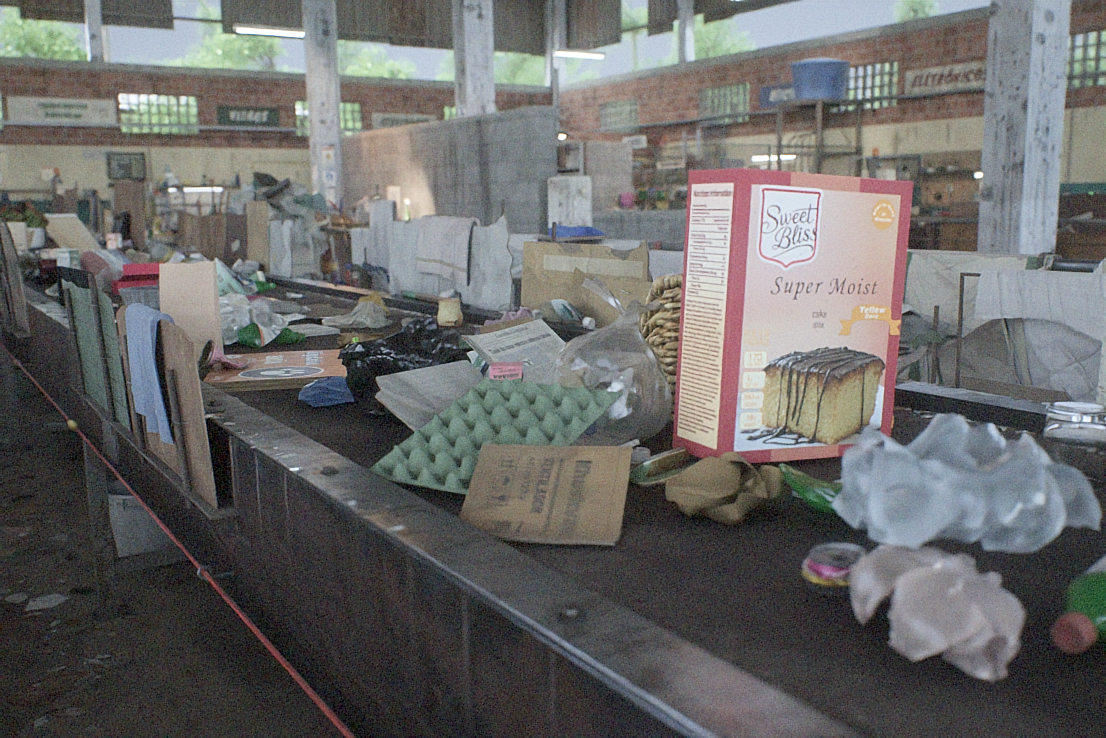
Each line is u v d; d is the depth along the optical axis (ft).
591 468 4.365
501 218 11.163
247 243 19.072
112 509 11.653
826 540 3.955
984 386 9.341
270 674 9.090
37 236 33.199
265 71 77.220
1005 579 3.533
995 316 9.114
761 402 4.864
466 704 3.338
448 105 85.604
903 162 60.529
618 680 2.588
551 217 32.007
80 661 9.415
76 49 122.129
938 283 12.075
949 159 57.834
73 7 70.872
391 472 4.819
